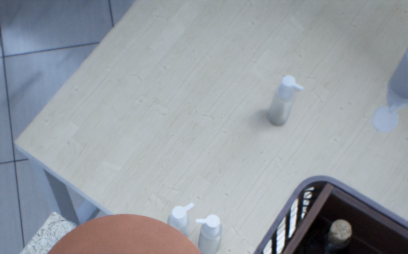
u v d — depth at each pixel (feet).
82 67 5.434
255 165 5.188
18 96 8.450
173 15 5.562
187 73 5.412
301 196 2.217
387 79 5.383
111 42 5.496
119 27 5.534
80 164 5.201
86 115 5.316
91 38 8.671
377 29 5.510
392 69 5.408
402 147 5.220
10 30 8.714
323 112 5.307
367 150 5.215
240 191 5.130
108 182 5.158
